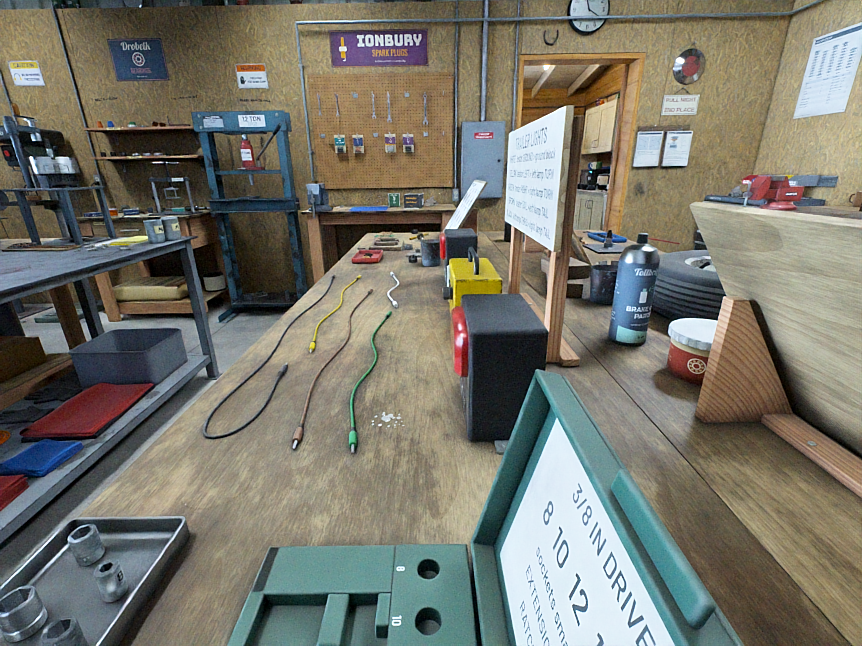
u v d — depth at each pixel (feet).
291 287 13.055
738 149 11.637
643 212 12.241
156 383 6.863
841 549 1.165
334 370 2.275
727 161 11.747
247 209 10.962
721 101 11.217
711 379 1.693
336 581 1.035
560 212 1.956
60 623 0.913
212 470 1.519
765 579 1.084
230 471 1.512
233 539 1.229
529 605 0.840
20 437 5.546
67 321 7.564
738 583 1.075
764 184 8.151
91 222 10.511
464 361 1.571
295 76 11.017
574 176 1.978
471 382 1.556
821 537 1.204
